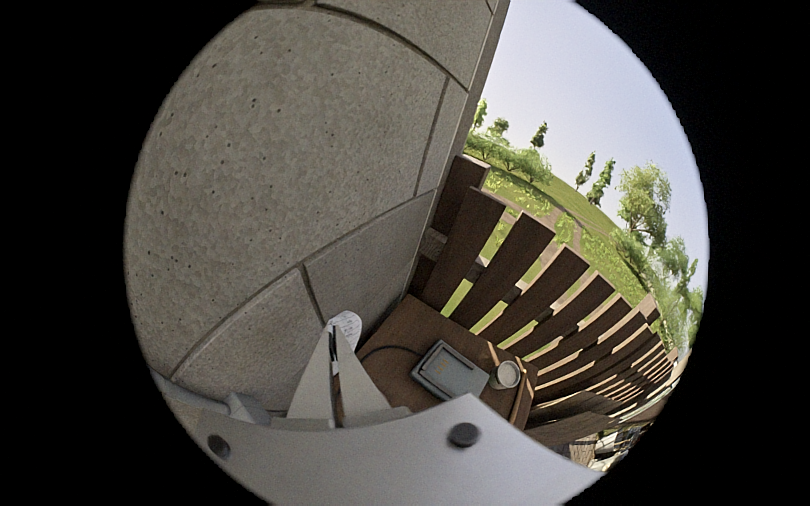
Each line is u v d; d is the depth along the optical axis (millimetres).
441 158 361
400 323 539
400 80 145
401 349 475
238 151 67
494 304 515
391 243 373
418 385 404
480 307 551
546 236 344
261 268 129
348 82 104
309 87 81
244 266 110
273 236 130
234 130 55
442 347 447
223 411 61
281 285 158
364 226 264
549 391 577
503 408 368
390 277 484
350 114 131
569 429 359
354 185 195
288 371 226
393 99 159
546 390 585
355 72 101
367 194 225
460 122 339
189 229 51
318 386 53
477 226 429
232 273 99
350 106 124
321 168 142
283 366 208
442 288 597
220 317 92
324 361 72
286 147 100
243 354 123
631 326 247
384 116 167
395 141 210
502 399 392
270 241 129
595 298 318
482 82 303
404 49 113
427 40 118
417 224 454
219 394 75
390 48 102
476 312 571
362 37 74
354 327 162
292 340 211
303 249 172
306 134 108
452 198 489
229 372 100
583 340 381
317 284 218
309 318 232
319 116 107
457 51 167
